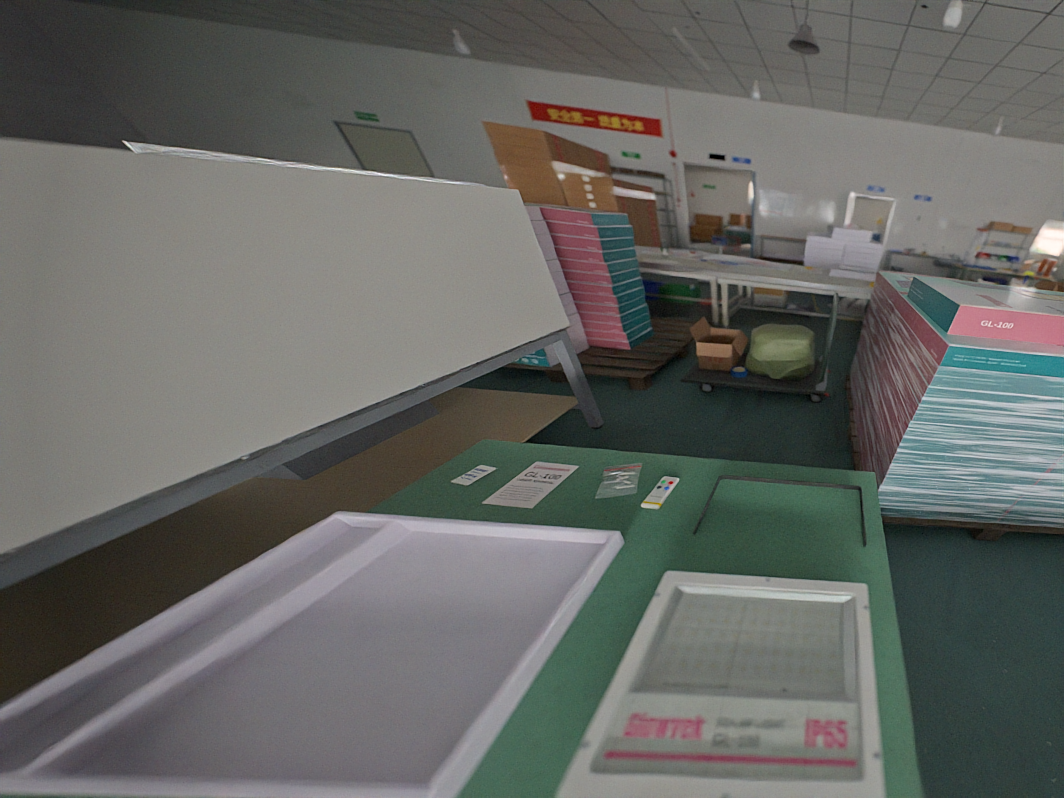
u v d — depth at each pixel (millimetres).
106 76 6379
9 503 438
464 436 1316
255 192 588
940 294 936
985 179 7172
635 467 851
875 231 11240
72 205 448
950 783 761
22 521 448
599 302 2203
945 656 989
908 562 1256
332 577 533
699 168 10786
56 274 445
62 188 441
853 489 878
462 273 948
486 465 811
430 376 908
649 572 624
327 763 381
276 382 644
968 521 1331
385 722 414
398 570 572
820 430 1976
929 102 5447
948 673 952
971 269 5989
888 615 603
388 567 574
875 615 600
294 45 6047
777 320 3919
